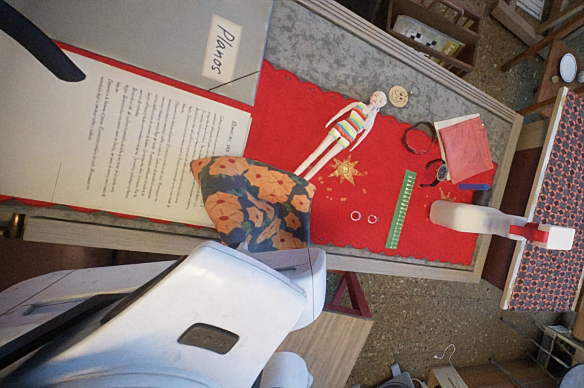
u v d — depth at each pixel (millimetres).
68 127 281
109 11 278
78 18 269
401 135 468
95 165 295
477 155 547
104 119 292
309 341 528
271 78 362
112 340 76
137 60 294
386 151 460
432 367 1380
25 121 267
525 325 1715
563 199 585
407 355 1287
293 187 371
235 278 96
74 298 133
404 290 1218
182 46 309
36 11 256
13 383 66
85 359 72
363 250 470
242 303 98
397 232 493
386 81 441
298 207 380
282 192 363
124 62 289
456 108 516
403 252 508
